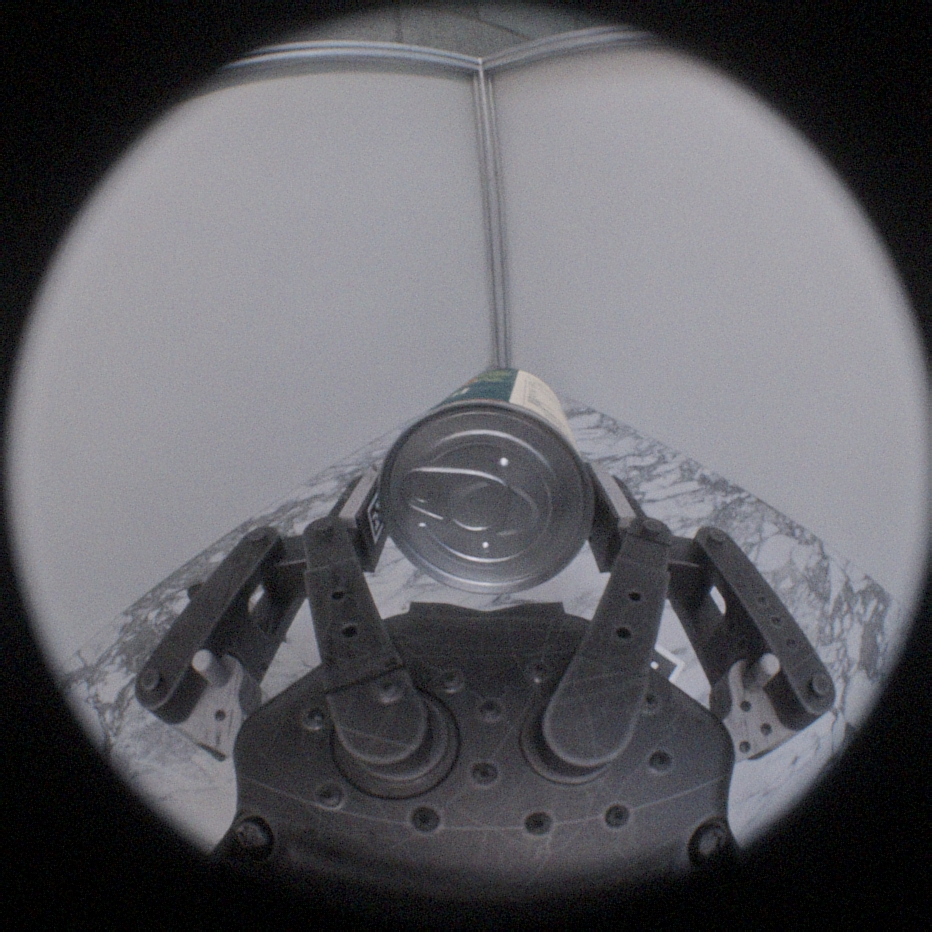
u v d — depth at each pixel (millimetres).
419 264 513
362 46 188
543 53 231
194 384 355
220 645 51
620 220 391
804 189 161
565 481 95
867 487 258
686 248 345
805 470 350
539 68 269
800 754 154
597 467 111
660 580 56
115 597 339
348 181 352
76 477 248
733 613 54
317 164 307
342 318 474
